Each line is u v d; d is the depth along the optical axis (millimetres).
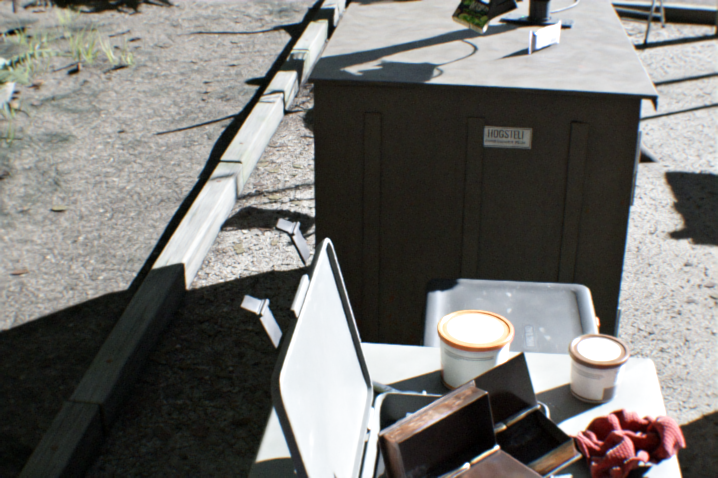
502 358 1611
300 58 5799
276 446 1501
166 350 3194
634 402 1602
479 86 2426
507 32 2893
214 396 2969
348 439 1361
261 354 3187
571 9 3182
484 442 1361
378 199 2576
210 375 3075
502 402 1377
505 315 2175
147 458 2701
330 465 1255
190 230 3739
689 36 6904
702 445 2751
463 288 2284
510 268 2616
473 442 1360
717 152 4836
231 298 3503
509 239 2585
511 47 2744
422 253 2626
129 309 3209
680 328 3331
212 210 3903
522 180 2519
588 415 1571
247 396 2978
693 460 2691
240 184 4329
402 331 2722
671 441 1427
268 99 5116
